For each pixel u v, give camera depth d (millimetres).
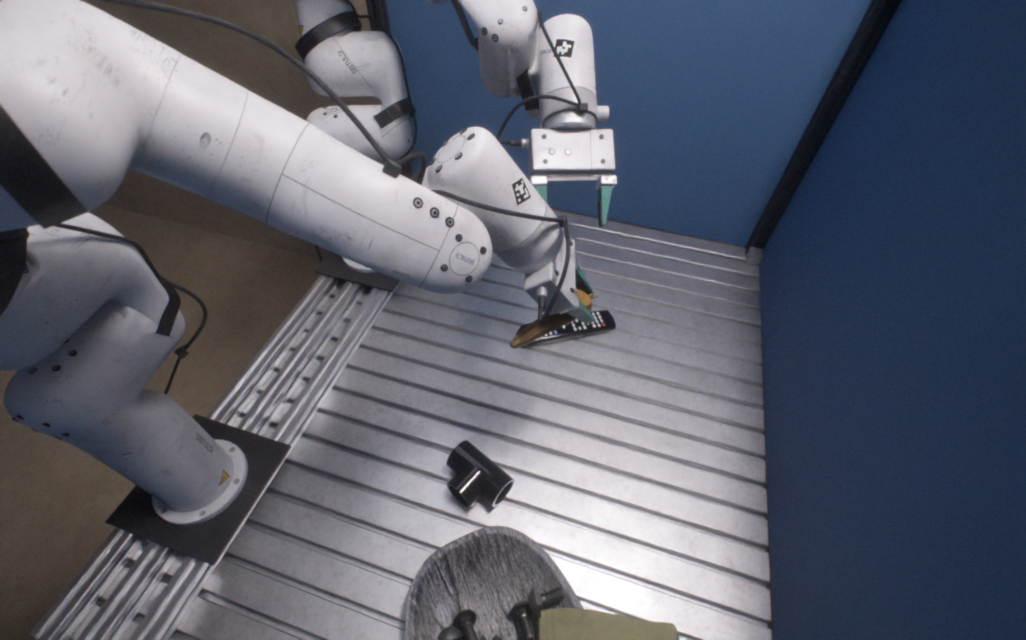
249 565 678
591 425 813
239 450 727
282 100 1828
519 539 644
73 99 238
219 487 674
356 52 748
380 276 986
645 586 657
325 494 732
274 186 339
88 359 474
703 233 1123
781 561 646
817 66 819
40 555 1560
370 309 935
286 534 705
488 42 566
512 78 623
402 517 711
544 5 877
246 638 612
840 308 658
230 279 2382
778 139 923
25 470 1742
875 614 447
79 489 1700
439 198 370
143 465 560
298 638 613
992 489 359
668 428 811
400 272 371
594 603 647
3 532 1604
